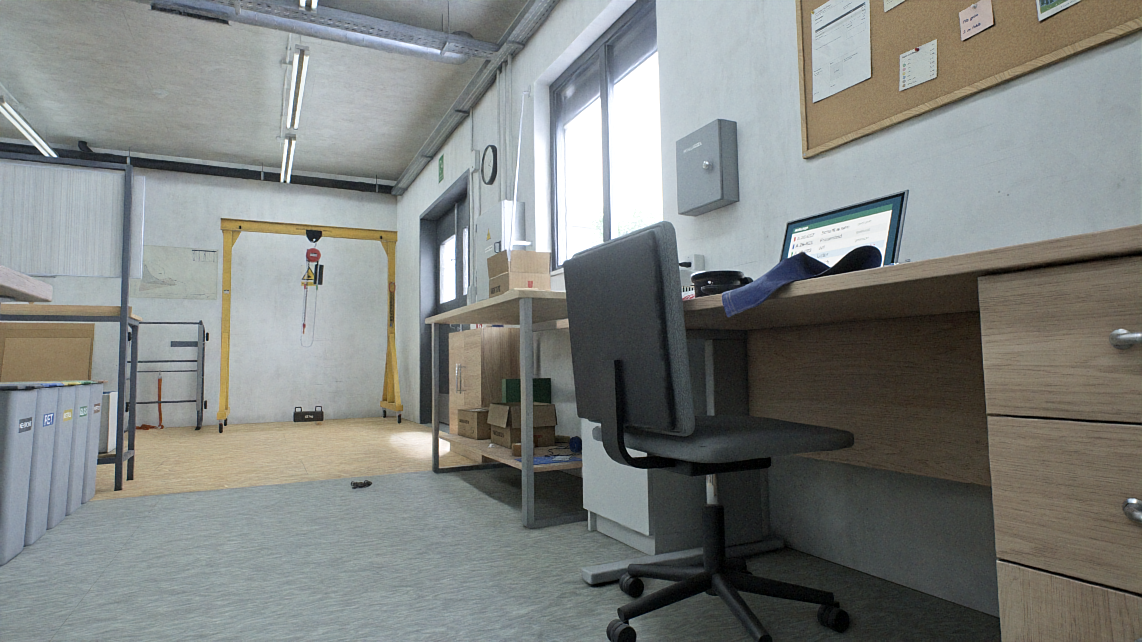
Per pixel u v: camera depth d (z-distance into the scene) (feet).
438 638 4.650
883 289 3.059
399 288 26.118
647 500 6.365
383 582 5.886
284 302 24.678
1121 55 4.215
